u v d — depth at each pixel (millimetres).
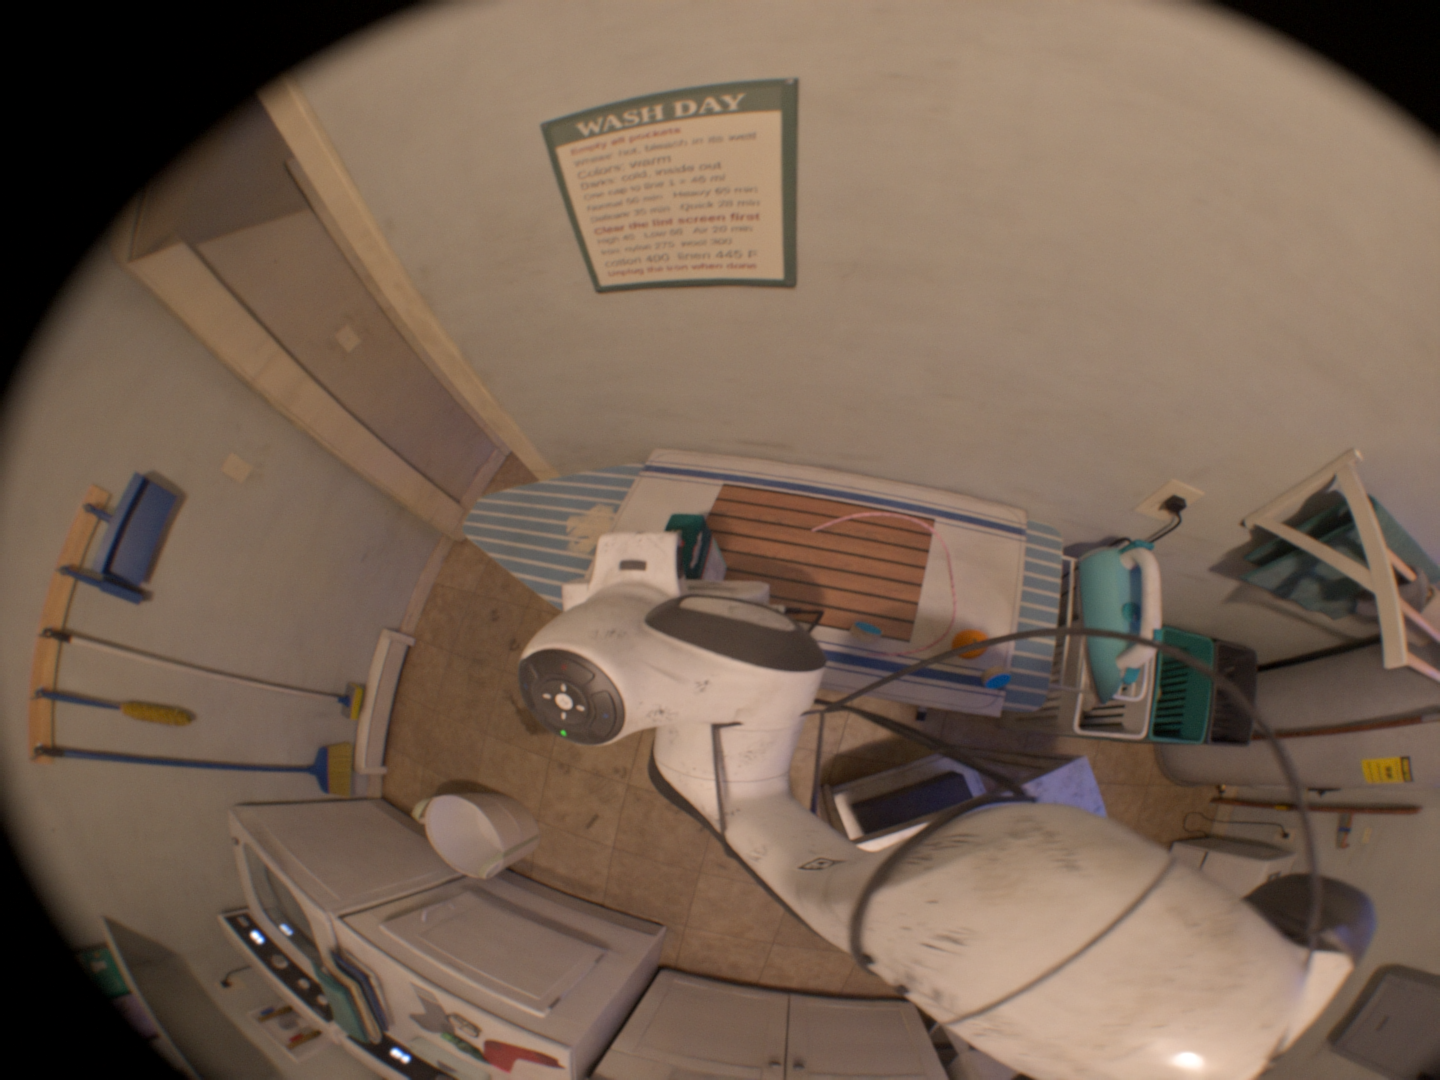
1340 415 229
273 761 683
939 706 612
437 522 1463
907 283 328
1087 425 477
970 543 693
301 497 763
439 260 242
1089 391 415
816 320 408
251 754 582
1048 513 721
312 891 387
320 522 887
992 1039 60
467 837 1171
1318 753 651
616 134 111
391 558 1307
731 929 1207
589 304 388
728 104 90
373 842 846
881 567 674
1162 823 1327
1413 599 246
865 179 192
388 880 687
